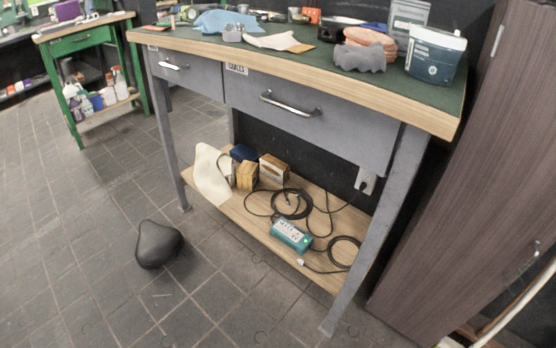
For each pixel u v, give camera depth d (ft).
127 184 4.741
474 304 1.704
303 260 2.803
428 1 1.825
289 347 2.657
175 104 7.540
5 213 3.932
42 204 4.203
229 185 3.731
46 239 3.586
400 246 2.349
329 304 3.063
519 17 0.848
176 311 2.942
